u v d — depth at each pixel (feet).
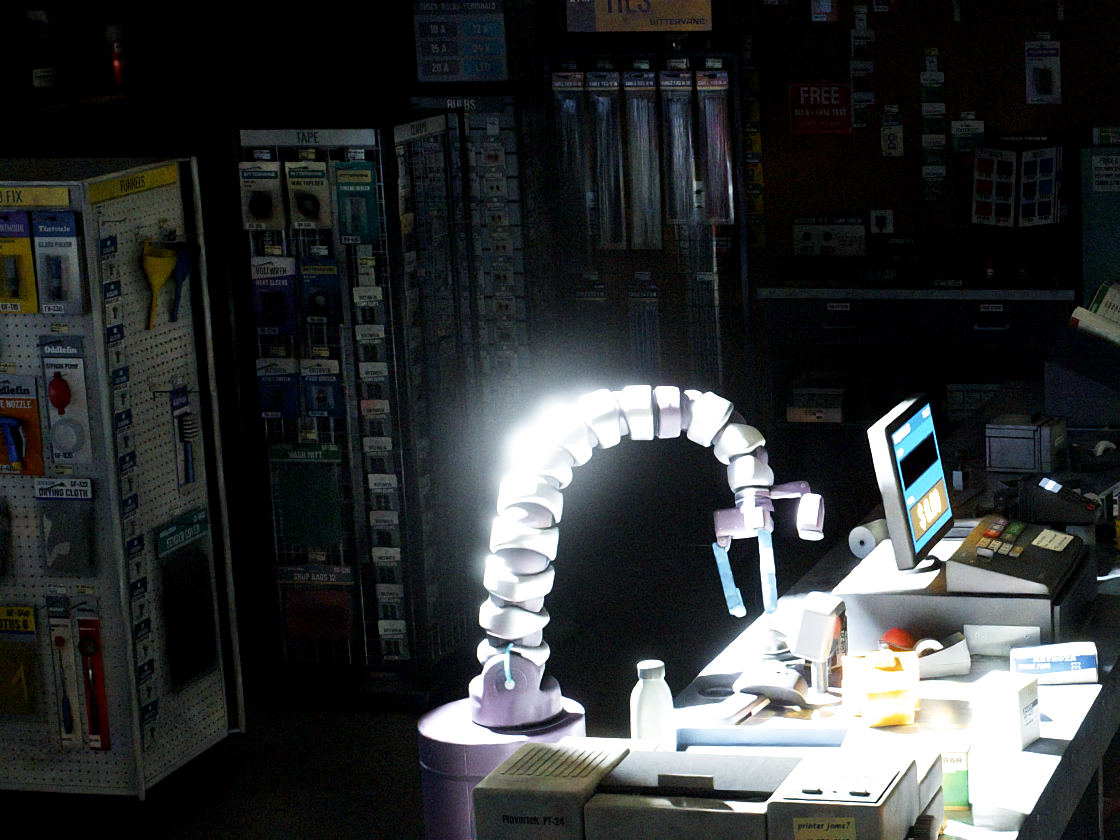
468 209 27.817
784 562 32.869
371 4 34.947
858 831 12.563
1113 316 24.044
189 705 24.661
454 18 29.405
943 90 33.731
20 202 22.807
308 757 26.191
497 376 30.082
